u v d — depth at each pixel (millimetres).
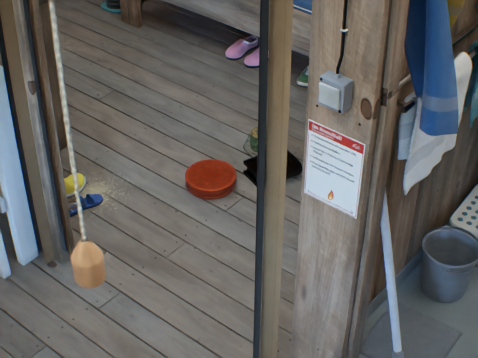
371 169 1871
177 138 3563
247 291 2854
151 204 3219
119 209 3196
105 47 4194
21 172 2745
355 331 2210
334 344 2242
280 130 1912
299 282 2209
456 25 2331
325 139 1882
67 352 2632
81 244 595
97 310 2781
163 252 3007
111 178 3347
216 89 3869
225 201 3233
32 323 2729
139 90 3866
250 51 4150
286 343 2668
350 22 1674
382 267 2660
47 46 3190
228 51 4073
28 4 2310
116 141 3547
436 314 2752
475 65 2256
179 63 4059
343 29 1683
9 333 2691
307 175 1980
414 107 2003
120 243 3044
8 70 2459
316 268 2133
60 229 2852
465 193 3061
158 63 4061
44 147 2640
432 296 2792
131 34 4299
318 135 1890
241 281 2892
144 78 3951
